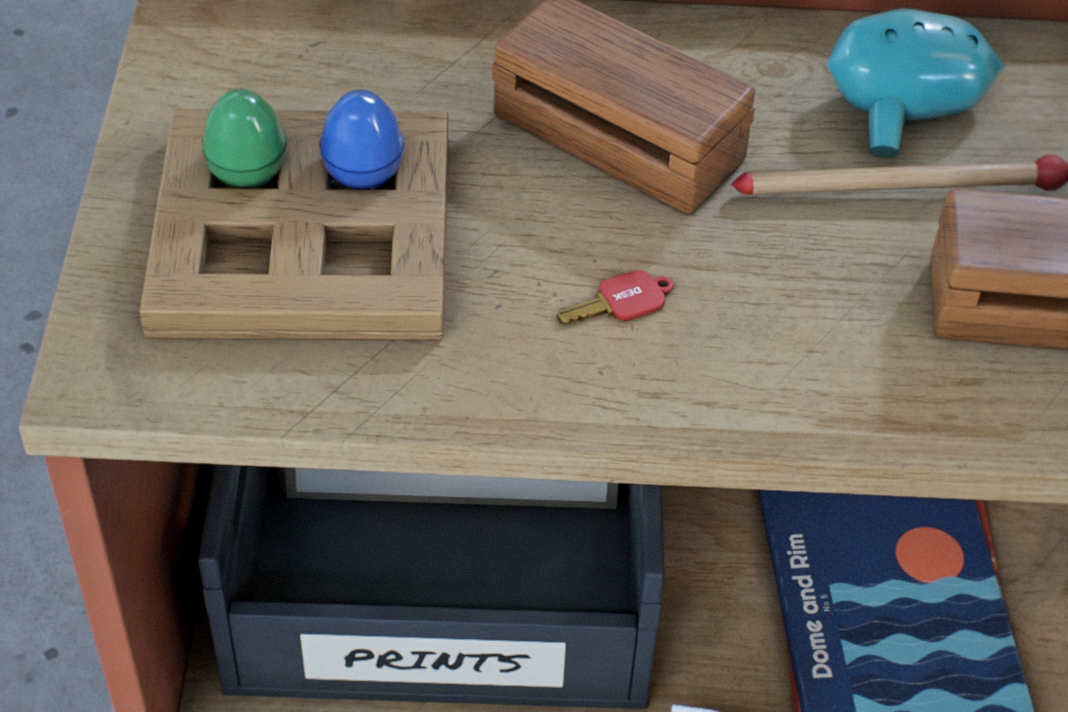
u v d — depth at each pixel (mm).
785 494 1328
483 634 1161
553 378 931
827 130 1052
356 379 928
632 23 1108
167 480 1149
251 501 1241
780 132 1050
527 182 1020
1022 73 1087
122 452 915
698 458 902
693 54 1091
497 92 1036
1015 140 1050
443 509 1311
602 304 959
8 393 2025
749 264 984
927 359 945
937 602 1272
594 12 1032
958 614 1267
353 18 1105
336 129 963
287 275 945
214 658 1241
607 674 1192
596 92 990
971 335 947
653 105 984
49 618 1844
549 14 1030
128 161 1023
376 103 963
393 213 974
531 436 908
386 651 1177
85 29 2413
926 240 999
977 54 1036
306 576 1272
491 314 958
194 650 1244
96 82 2348
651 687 1235
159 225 965
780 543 1301
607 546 1294
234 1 1112
